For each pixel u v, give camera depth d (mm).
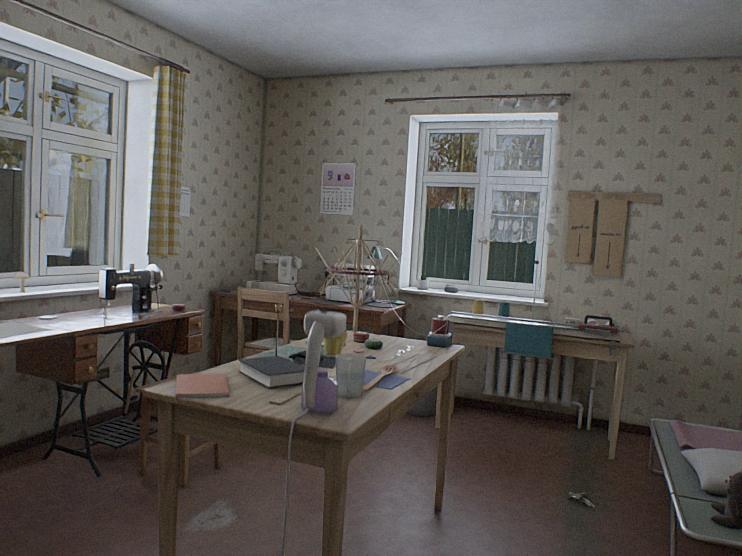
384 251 4435
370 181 4451
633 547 2315
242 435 1522
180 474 2629
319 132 4599
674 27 3078
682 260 3639
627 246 3764
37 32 2798
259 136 4766
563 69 3860
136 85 3656
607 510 2644
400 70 4303
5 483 2530
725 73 3485
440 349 2436
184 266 4025
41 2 2800
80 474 2688
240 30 3601
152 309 3104
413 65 4154
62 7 2916
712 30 3070
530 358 3906
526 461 3209
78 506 2383
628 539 2380
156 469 2811
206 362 4352
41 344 2535
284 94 4706
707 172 3556
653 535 2420
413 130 4396
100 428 3017
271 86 4751
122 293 3501
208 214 4227
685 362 3661
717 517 1923
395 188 4374
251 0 3104
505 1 2920
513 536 2370
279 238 4793
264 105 4786
